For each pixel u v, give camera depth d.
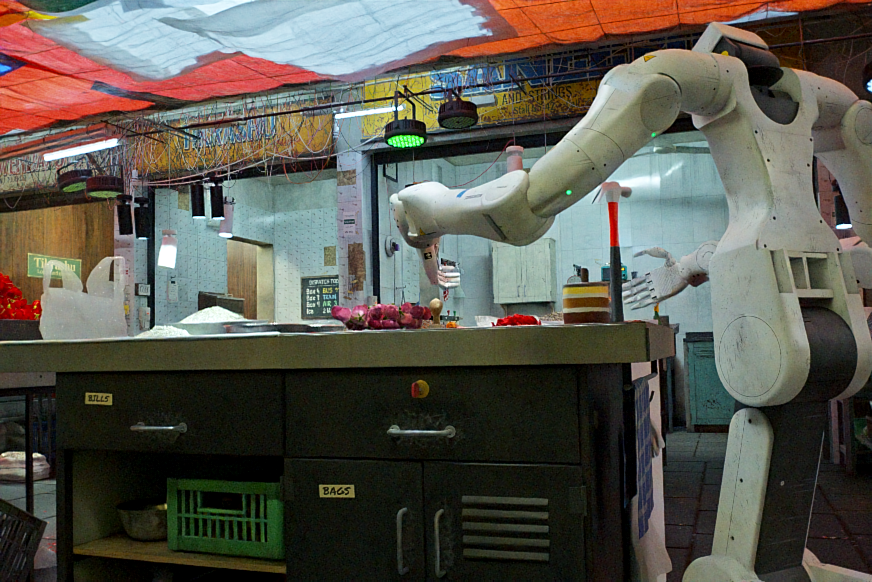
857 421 5.081
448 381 1.482
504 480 1.436
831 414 5.203
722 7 4.490
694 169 7.893
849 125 1.394
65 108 6.134
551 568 1.398
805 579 1.297
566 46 5.160
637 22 4.767
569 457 1.399
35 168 7.599
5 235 8.533
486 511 1.442
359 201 6.442
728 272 1.273
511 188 1.224
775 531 1.270
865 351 1.238
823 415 1.273
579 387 1.417
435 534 1.436
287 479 1.582
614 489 1.672
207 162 6.923
